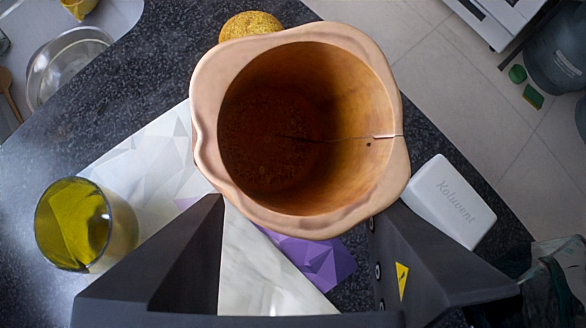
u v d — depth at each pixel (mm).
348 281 347
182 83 395
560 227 1284
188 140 375
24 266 333
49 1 648
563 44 1183
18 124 573
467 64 1458
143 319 67
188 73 398
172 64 401
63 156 368
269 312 332
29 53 613
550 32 1226
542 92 1449
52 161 366
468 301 72
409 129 391
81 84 391
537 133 1391
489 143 1366
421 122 394
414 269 97
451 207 329
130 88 391
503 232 365
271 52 130
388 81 133
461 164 383
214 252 145
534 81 1453
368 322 66
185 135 376
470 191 334
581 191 1331
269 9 425
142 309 72
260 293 333
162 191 360
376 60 132
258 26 376
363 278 349
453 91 1418
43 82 539
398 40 1469
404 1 1529
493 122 1392
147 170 365
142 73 397
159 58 402
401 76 1423
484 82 1439
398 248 113
